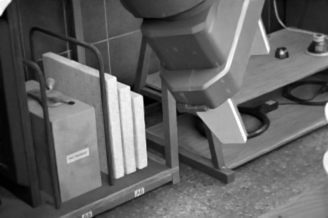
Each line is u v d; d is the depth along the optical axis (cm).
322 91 342.3
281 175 282.5
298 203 96.5
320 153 297.3
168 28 50.4
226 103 54.3
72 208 254.2
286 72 307.9
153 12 48.7
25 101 241.7
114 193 263.0
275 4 382.7
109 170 265.1
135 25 326.5
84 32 309.8
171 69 53.5
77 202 257.8
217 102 52.7
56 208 254.0
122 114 265.6
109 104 260.7
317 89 348.8
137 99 268.2
